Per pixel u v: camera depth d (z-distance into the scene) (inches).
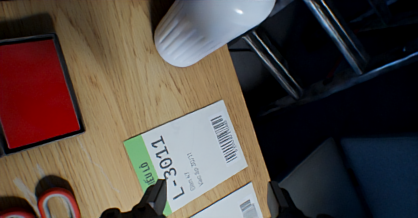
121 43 11.82
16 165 9.52
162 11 12.95
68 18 10.91
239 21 7.65
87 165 10.59
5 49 9.33
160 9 12.91
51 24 10.59
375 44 74.08
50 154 10.05
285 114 54.91
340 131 62.50
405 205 30.44
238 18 7.55
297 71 58.12
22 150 9.14
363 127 66.89
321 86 39.29
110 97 11.32
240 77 50.60
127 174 11.27
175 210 12.01
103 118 11.09
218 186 13.24
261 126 51.56
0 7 9.86
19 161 9.57
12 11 10.02
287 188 29.55
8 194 9.31
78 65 10.88
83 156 10.56
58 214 9.93
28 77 9.55
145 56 12.27
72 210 9.77
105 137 11.03
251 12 7.49
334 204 32.51
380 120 70.77
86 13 11.27
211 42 9.39
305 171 31.16
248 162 14.27
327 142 33.93
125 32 11.96
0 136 8.97
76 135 9.99
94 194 10.58
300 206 30.02
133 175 11.38
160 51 12.07
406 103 78.10
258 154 14.64
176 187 12.16
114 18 11.81
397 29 37.26
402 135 27.75
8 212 8.93
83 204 10.36
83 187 10.43
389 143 28.82
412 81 81.32
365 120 67.64
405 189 29.61
